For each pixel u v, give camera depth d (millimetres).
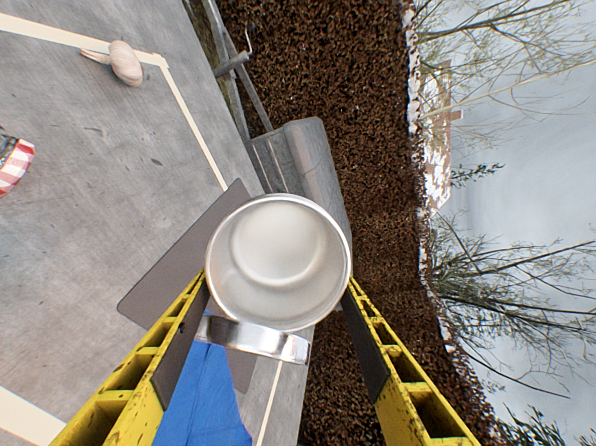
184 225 380
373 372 68
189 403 325
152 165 344
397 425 56
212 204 457
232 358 424
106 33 315
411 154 2071
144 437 54
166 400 63
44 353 202
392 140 2049
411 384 58
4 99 209
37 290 205
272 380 543
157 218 335
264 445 468
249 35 2022
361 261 2880
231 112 2022
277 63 2181
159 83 388
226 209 496
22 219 205
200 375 351
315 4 1719
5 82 212
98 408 50
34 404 191
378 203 2434
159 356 60
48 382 201
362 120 2096
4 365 180
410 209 2365
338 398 2268
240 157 604
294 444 583
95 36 299
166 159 371
